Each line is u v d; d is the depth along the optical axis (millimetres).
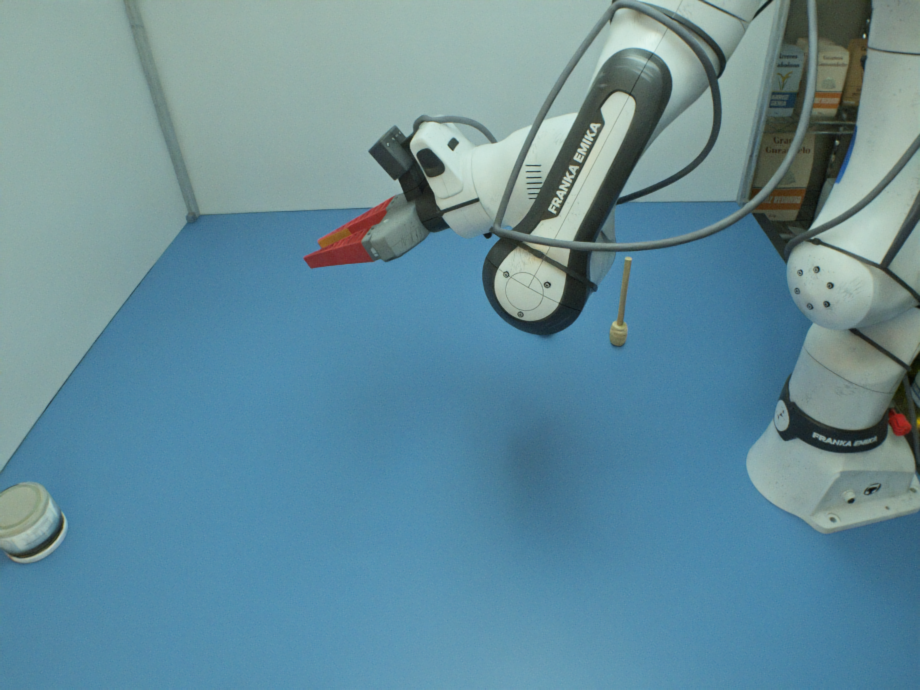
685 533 737
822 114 1573
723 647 624
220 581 716
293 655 644
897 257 504
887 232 504
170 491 825
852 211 498
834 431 665
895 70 474
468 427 893
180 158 1381
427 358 1017
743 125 1283
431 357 1018
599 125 490
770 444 757
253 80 1272
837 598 654
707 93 1246
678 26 460
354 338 1068
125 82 1180
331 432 899
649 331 1042
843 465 686
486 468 833
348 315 1121
